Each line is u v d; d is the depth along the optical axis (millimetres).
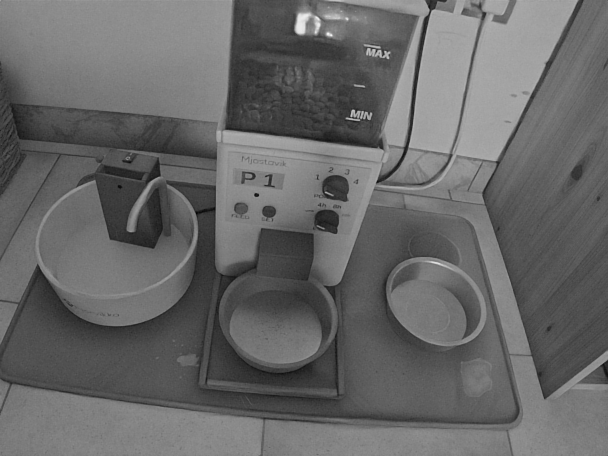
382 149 510
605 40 556
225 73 746
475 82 738
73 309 585
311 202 557
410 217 828
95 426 516
